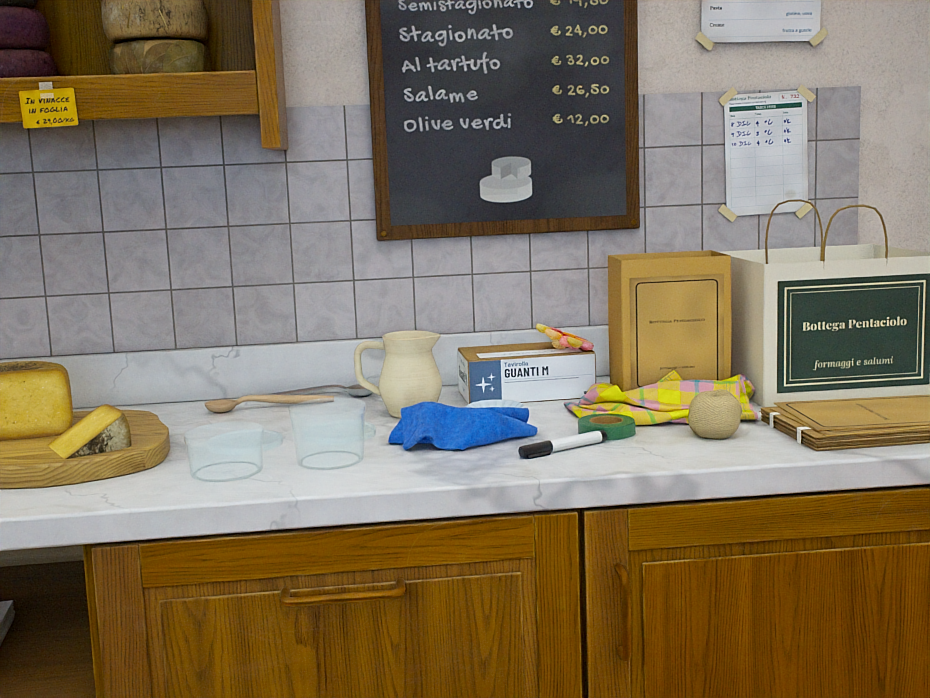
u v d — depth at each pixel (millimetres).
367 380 1861
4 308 1796
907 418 1447
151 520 1274
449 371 1873
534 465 1379
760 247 1909
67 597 1707
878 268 1614
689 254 1739
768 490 1345
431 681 1344
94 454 1407
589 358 1730
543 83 1813
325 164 1812
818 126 1886
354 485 1325
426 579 1325
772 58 1867
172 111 1541
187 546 1286
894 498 1367
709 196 1886
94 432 1422
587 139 1835
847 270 1610
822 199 1907
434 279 1860
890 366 1639
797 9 1848
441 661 1341
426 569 1325
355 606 1319
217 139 1788
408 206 1822
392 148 1804
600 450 1435
